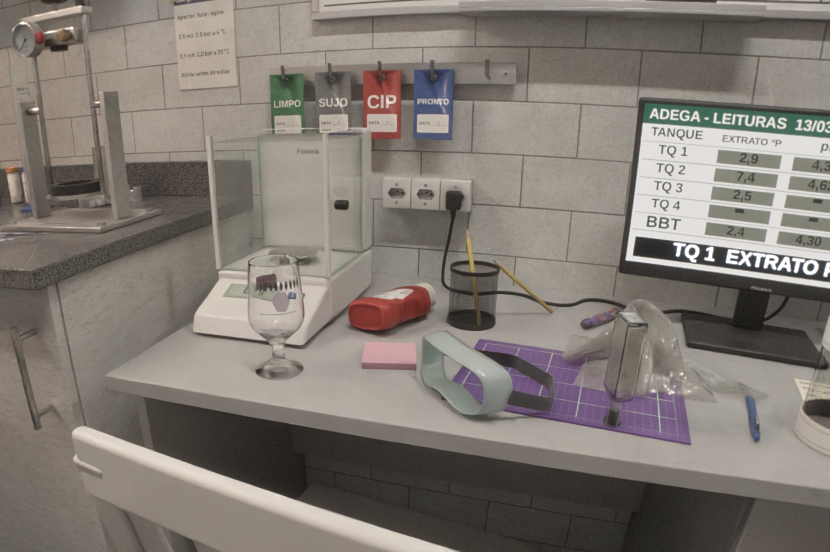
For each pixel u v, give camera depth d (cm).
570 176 107.1
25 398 92.6
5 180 154.0
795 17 81.6
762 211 82.2
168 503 53.0
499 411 71.5
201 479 49.7
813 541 58.0
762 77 88.4
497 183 112.6
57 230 101.1
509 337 93.4
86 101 137.6
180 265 111.2
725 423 66.7
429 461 133.5
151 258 102.6
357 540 43.1
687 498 85.2
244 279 100.6
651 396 73.2
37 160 108.4
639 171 88.8
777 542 59.6
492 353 82.9
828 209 77.6
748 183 81.7
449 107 106.3
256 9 114.9
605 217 107.7
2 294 85.1
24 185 137.7
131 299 99.0
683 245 89.7
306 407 73.6
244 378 81.5
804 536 58.2
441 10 101.4
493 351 87.7
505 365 82.7
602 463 61.9
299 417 73.8
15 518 108.8
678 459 60.2
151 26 124.1
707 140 82.3
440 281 122.5
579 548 137.7
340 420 71.8
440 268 123.6
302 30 113.6
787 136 76.8
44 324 84.1
